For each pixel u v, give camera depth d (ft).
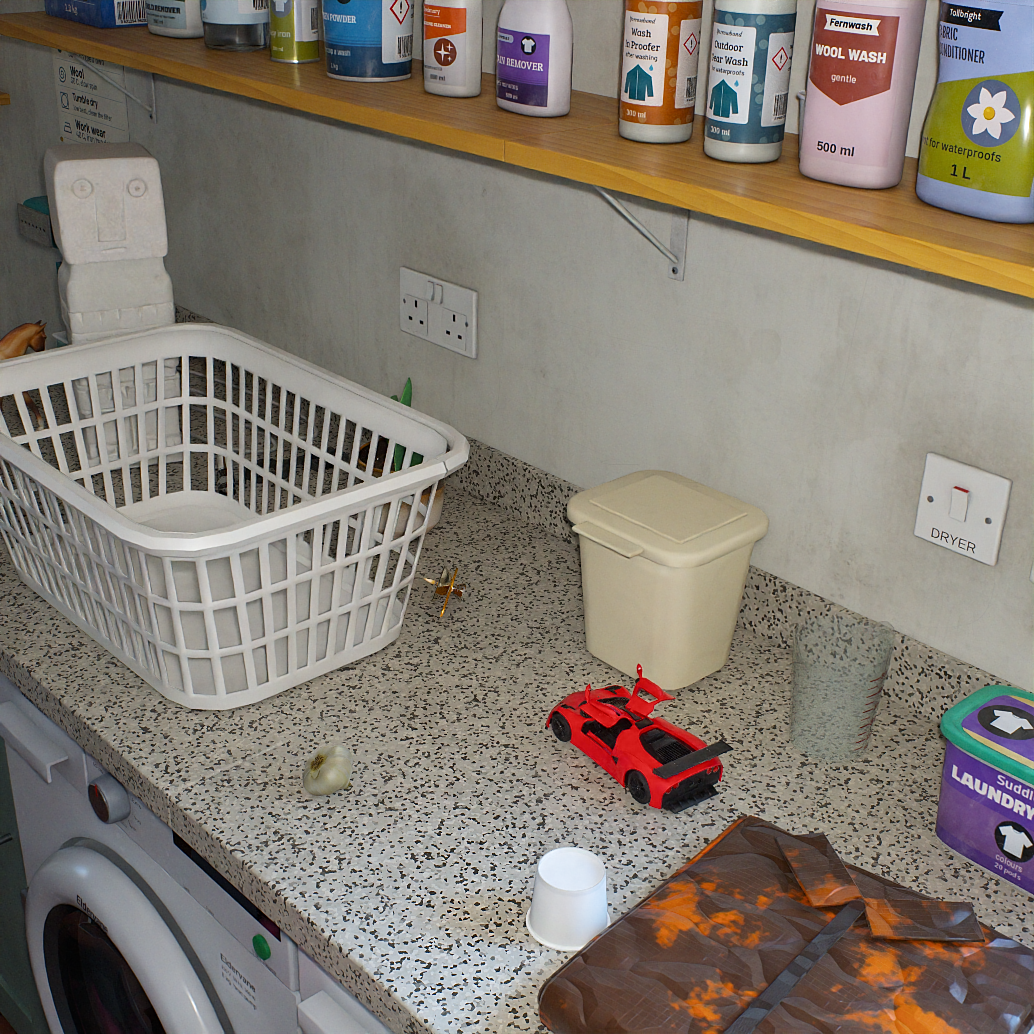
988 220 3.392
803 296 4.495
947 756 3.858
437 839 3.917
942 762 4.317
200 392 6.893
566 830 3.970
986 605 4.313
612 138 4.166
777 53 3.770
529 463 5.713
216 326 5.592
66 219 5.573
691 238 4.767
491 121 4.354
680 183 3.664
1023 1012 3.238
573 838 3.939
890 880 3.639
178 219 7.216
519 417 5.680
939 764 4.307
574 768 4.235
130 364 5.474
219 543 3.957
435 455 4.708
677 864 3.852
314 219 6.339
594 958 3.315
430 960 3.495
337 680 4.632
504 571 5.350
